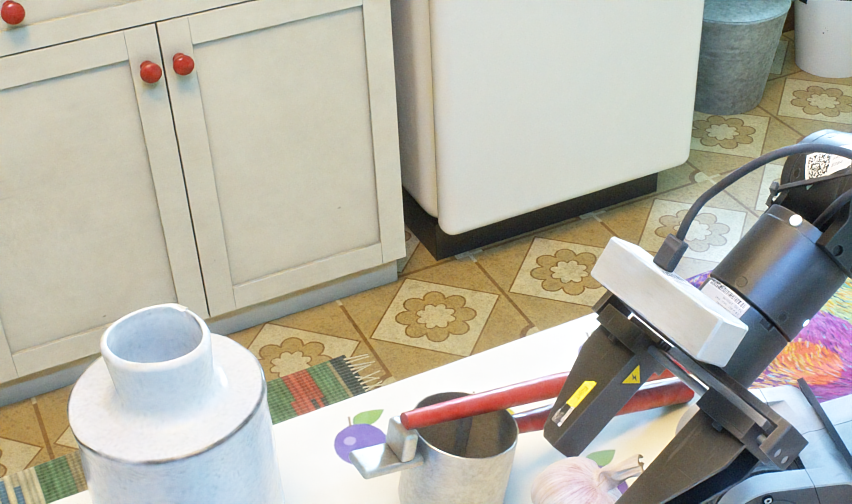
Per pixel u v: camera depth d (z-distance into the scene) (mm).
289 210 2225
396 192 2302
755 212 2628
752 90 2935
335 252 2322
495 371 1108
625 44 2327
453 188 2327
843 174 657
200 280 2209
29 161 1955
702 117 2966
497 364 1116
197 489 839
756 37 2821
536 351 1128
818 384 1075
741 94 2928
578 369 720
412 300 2428
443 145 2276
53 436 2155
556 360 1117
